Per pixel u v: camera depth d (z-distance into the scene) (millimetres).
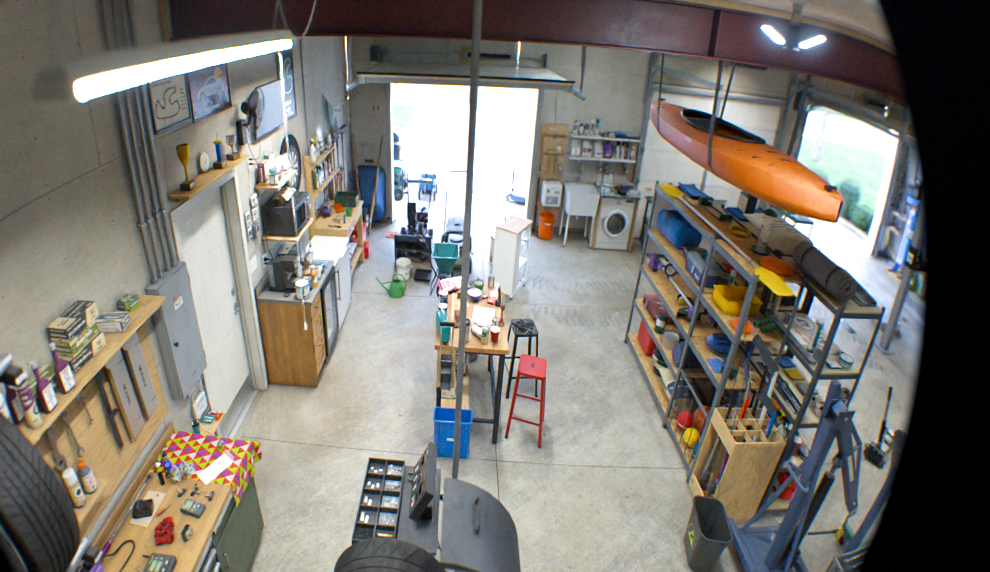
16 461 1220
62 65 696
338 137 7039
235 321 4338
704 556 3086
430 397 4781
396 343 5548
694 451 3880
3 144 1680
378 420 4490
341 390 4832
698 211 4146
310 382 4837
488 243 8067
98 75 767
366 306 6229
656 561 3279
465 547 1890
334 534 3461
